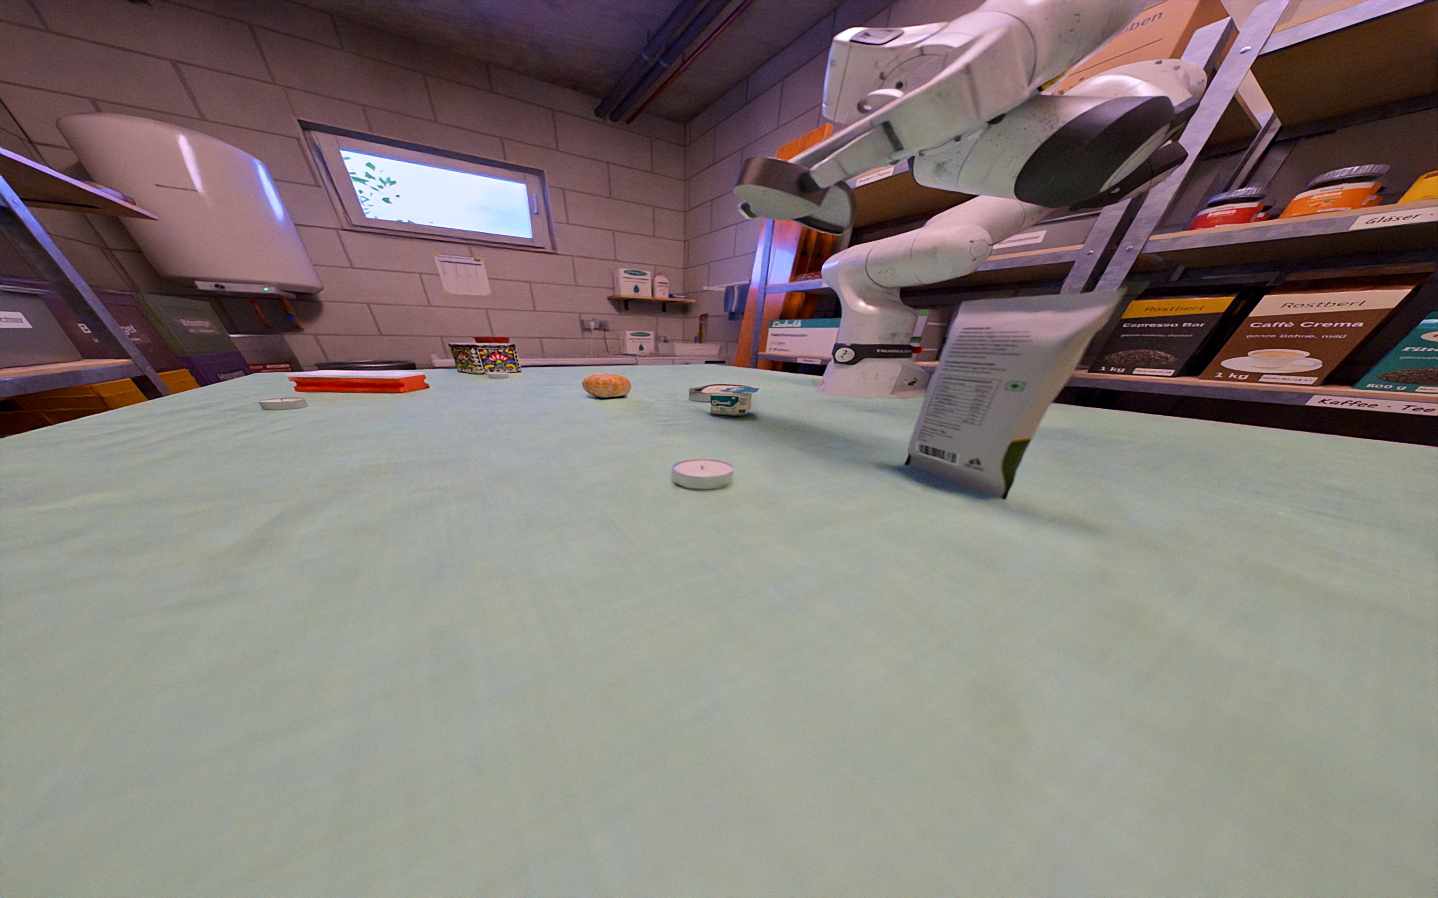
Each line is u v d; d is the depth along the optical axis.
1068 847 0.077
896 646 0.127
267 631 0.127
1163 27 0.681
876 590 0.155
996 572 0.168
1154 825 0.081
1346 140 0.772
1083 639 0.131
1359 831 0.080
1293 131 0.801
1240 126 0.805
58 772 0.086
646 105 1.951
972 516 0.222
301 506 0.217
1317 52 0.600
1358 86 0.676
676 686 0.110
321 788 0.084
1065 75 0.295
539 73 1.836
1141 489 0.269
